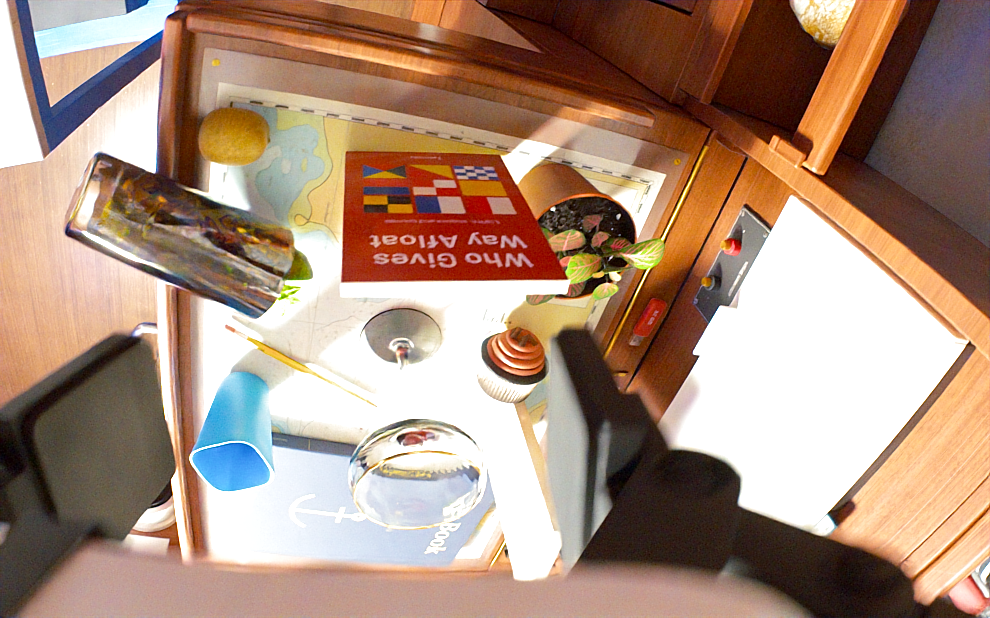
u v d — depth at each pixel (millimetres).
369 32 396
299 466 601
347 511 662
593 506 72
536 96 413
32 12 686
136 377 97
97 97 536
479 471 408
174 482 575
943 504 291
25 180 1119
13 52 372
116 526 86
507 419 566
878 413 307
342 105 415
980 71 439
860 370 324
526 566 501
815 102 345
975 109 449
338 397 582
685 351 566
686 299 575
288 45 359
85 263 1275
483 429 651
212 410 488
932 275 266
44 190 1145
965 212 467
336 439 617
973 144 455
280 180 439
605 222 432
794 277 387
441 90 424
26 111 403
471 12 831
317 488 628
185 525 622
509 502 556
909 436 324
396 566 795
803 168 365
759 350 412
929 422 311
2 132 406
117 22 816
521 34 603
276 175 436
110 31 821
